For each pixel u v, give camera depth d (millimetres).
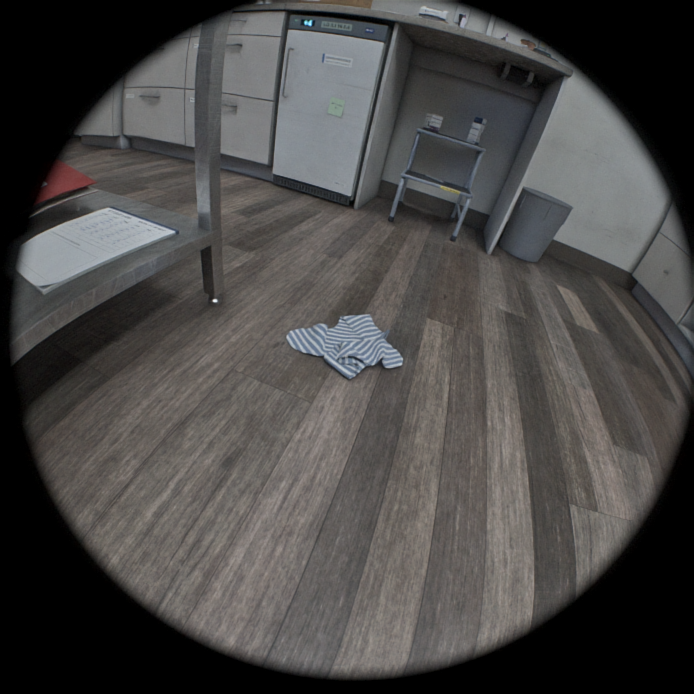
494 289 1204
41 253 429
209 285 708
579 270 1774
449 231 1701
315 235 1229
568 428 677
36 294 365
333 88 1304
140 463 421
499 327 973
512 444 608
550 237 1533
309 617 327
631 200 1505
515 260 1576
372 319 850
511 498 510
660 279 1416
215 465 451
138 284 745
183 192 1326
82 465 390
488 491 513
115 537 335
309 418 556
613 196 1536
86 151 1700
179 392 535
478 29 1304
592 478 573
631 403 811
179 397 527
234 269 897
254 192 1509
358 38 1156
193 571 335
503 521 473
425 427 597
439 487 503
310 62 1263
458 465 544
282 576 357
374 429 568
